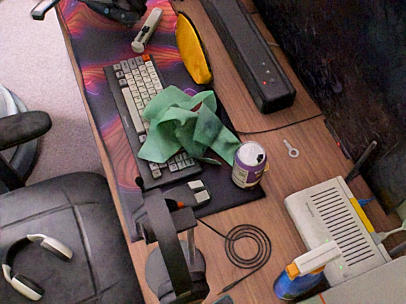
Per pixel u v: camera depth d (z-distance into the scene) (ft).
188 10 3.771
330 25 2.537
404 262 2.491
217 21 3.490
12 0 6.964
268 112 3.195
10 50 6.432
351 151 2.819
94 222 3.566
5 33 6.598
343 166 3.050
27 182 5.365
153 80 3.247
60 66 6.321
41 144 5.647
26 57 6.378
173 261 1.805
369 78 2.340
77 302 3.240
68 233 3.497
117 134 3.085
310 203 2.766
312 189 2.817
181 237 2.734
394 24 1.998
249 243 2.735
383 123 2.358
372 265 2.580
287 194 2.920
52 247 3.187
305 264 1.943
